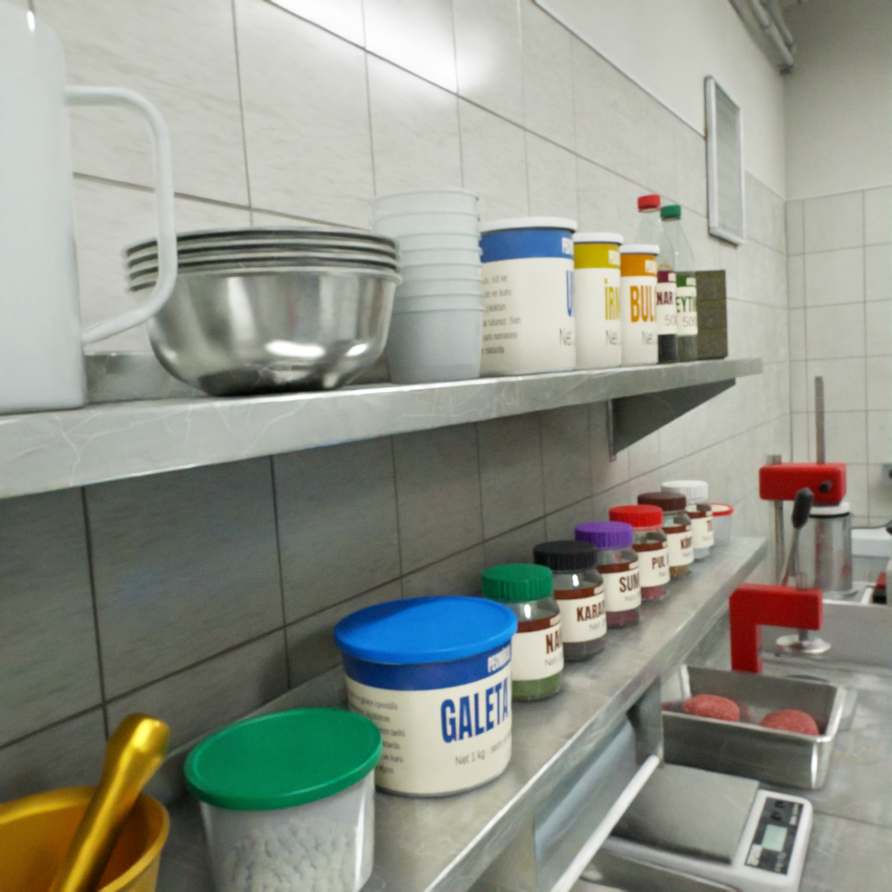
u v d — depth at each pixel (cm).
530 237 81.2
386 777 66.5
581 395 76.8
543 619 82.6
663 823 121.4
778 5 301.3
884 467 301.5
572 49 141.4
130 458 35.0
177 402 41.9
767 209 284.1
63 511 60.6
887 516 306.5
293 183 81.8
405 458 97.9
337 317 50.8
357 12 90.8
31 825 46.0
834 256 306.6
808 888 114.2
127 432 34.8
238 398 42.6
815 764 138.0
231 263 48.0
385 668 64.7
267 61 78.9
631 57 167.0
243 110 76.3
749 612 171.7
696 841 116.5
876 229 298.7
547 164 132.5
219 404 39.2
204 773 53.7
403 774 65.7
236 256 47.5
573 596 92.6
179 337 50.4
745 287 254.7
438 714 64.6
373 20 93.3
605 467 153.4
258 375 51.0
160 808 44.2
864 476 309.1
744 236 243.4
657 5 181.4
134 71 66.2
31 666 58.5
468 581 110.3
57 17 60.7
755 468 265.4
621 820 122.9
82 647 61.8
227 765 54.6
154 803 44.9
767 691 163.2
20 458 30.9
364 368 55.9
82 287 62.1
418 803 65.0
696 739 147.8
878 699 173.4
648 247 105.4
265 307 48.8
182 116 70.2
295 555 81.6
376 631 69.8
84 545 62.0
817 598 164.6
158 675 67.6
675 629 102.8
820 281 309.9
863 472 309.1
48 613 59.6
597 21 151.3
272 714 62.1
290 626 81.0
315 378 52.8
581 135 144.6
